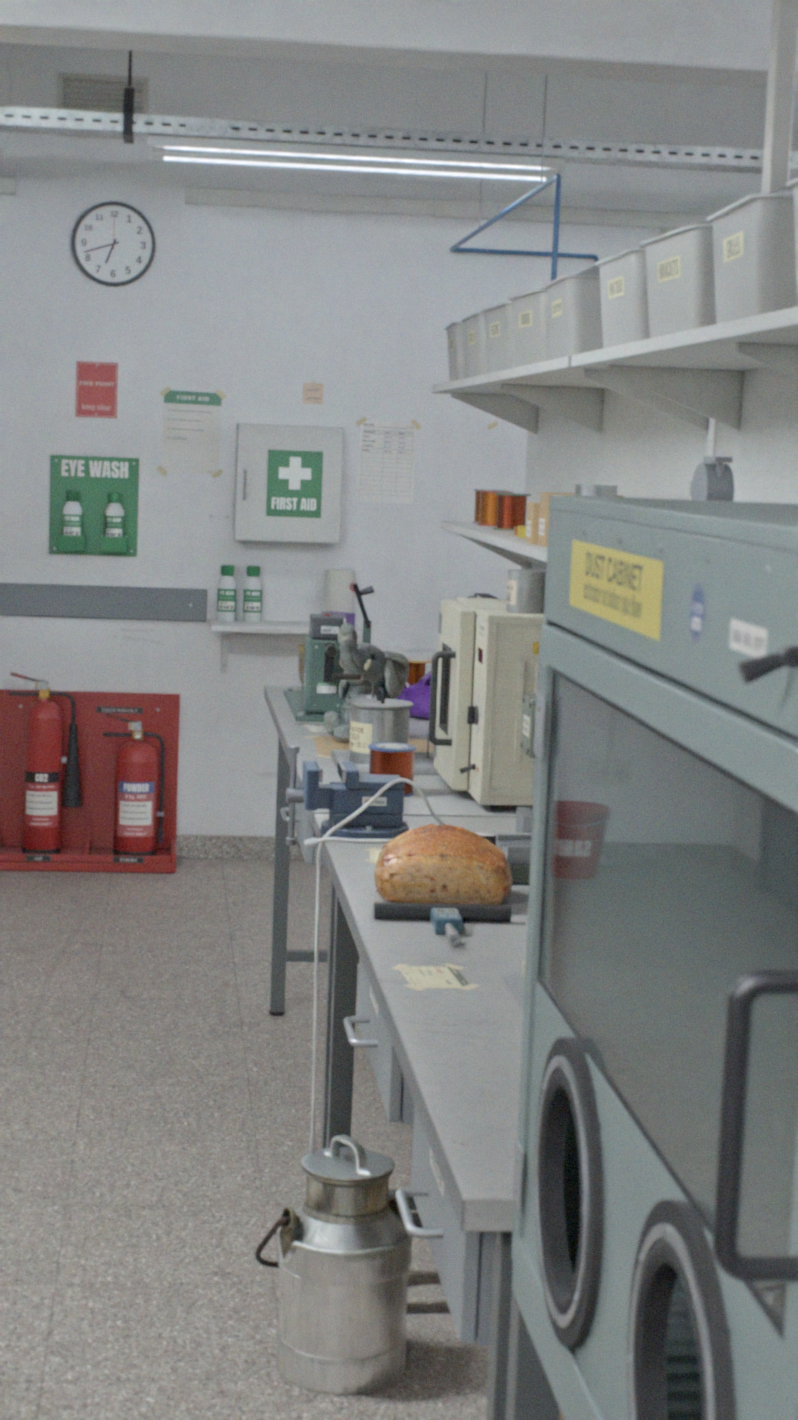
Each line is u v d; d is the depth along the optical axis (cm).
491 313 468.1
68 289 749.5
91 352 753.1
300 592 772.0
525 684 373.5
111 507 753.5
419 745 458.3
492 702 373.2
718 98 766.1
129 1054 526.9
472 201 757.8
